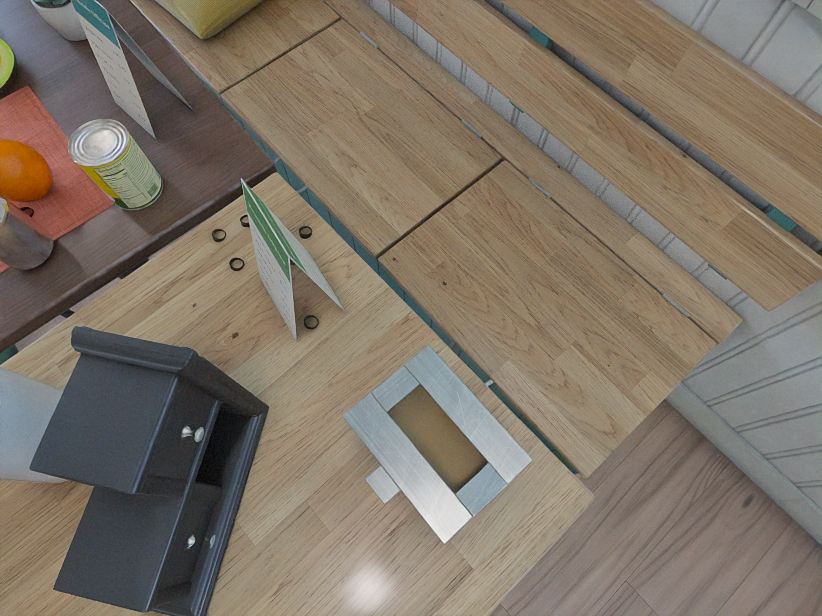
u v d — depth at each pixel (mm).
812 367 946
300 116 1181
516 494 603
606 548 1257
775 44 659
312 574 574
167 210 748
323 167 1129
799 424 1063
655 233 1037
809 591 1221
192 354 425
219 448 605
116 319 687
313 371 659
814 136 674
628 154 904
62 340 676
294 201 752
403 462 503
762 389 1083
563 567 1243
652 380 951
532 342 980
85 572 472
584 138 956
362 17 1294
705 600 1215
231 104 1195
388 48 1255
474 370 1125
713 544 1259
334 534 589
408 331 678
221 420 618
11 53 820
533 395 943
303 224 738
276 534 589
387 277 1198
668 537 1265
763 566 1241
